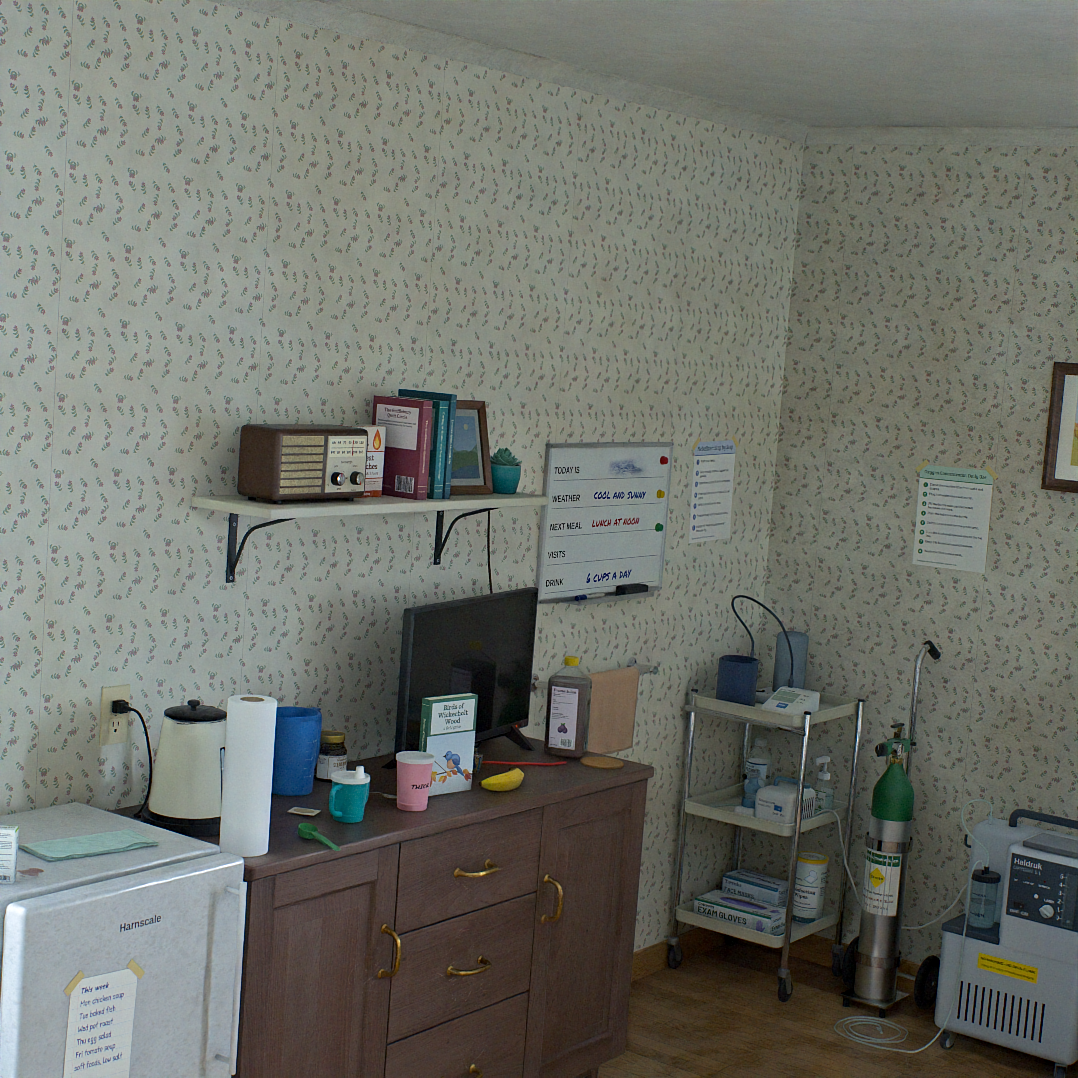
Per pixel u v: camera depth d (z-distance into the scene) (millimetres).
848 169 5543
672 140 5081
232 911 3395
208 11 3753
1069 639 5219
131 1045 3242
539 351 4736
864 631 5579
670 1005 5263
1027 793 5308
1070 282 5173
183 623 3903
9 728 3586
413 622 4154
